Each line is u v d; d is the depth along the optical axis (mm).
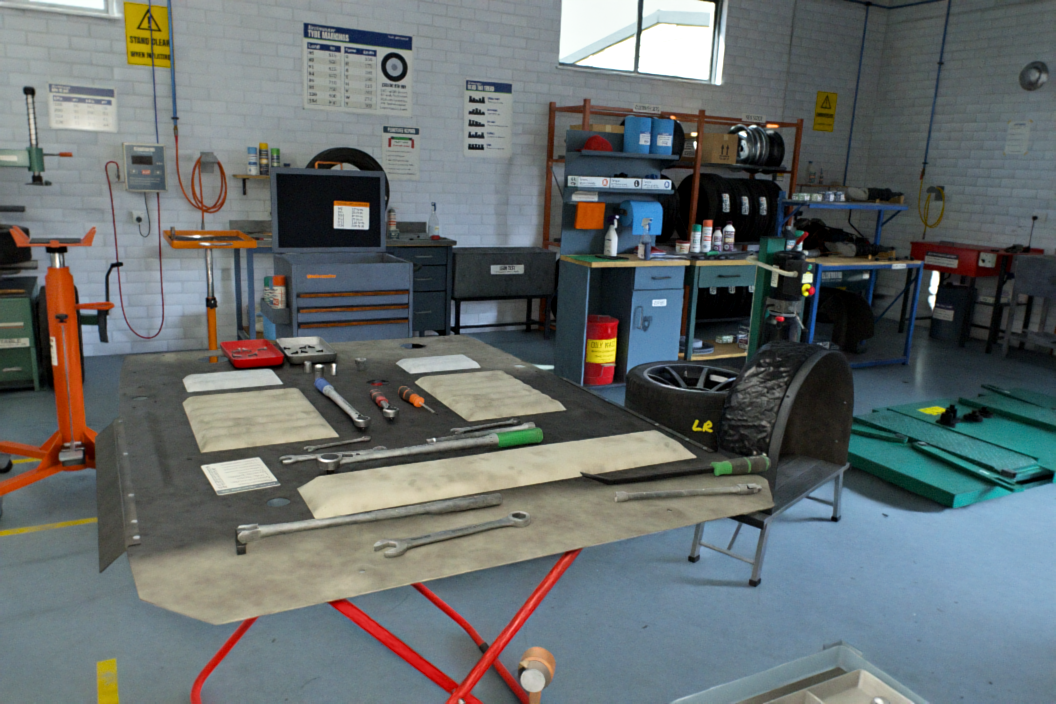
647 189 5368
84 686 2266
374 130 6363
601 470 1570
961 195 8062
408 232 6630
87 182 5526
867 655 2592
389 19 6228
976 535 3516
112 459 1545
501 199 7009
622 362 5401
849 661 1080
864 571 3146
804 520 3585
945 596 2985
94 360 5654
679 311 5467
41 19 5205
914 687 2439
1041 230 7406
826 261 6135
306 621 2631
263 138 5993
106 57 5416
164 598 1062
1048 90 7271
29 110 5067
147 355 2284
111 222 5649
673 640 2623
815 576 3088
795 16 8045
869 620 2798
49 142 5373
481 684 2357
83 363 5210
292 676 2352
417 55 6392
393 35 6263
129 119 5560
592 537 1296
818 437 3563
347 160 5846
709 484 1538
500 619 2696
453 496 1424
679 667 2482
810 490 3230
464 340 2665
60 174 5442
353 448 1638
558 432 1795
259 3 5780
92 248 5628
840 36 8409
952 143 8107
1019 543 3458
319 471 1510
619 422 1885
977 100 7851
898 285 8765
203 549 1197
